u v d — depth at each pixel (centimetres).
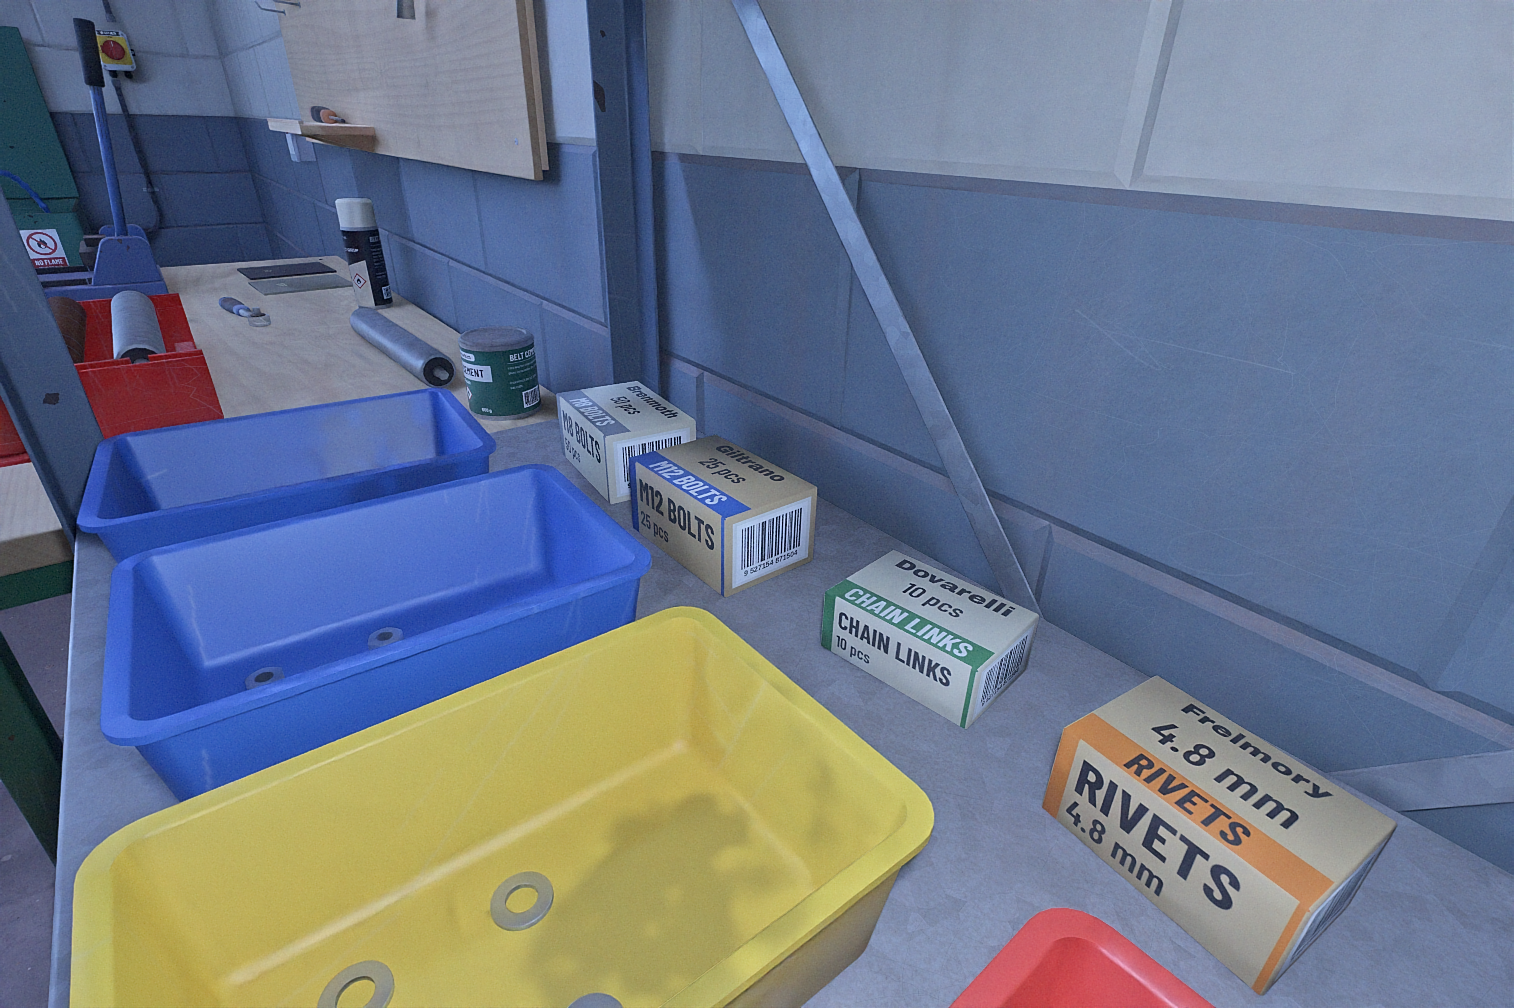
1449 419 30.9
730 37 59.0
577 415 62.8
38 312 50.9
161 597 38.6
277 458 57.2
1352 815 28.5
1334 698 37.2
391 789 28.2
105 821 32.6
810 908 21.9
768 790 32.0
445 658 34.0
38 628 194.5
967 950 28.5
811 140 53.7
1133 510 42.9
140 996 20.6
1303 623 37.5
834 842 29.0
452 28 94.2
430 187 127.6
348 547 43.5
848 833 28.2
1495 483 30.4
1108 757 30.8
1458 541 31.8
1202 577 40.9
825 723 28.7
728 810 33.5
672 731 36.4
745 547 48.6
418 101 111.5
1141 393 40.7
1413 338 31.1
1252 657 39.9
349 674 30.9
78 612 46.0
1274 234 34.0
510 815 31.8
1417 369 31.3
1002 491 49.9
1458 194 29.0
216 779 30.2
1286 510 36.7
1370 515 34.0
